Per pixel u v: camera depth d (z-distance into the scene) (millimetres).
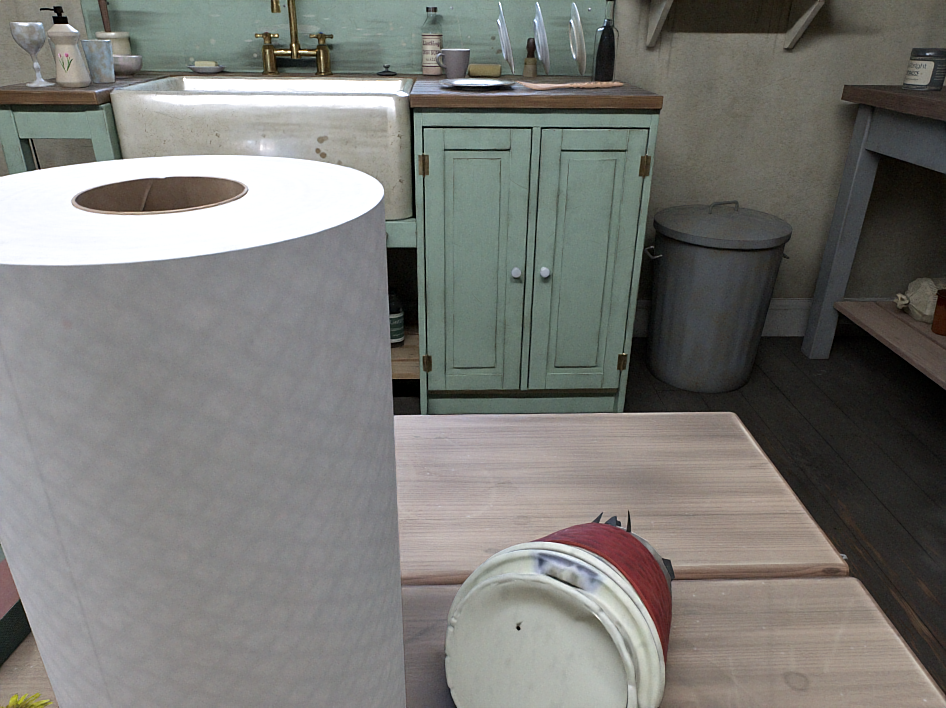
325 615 209
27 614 206
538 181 1780
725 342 2142
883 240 2506
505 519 427
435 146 1717
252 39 2128
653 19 2114
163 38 2117
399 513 431
